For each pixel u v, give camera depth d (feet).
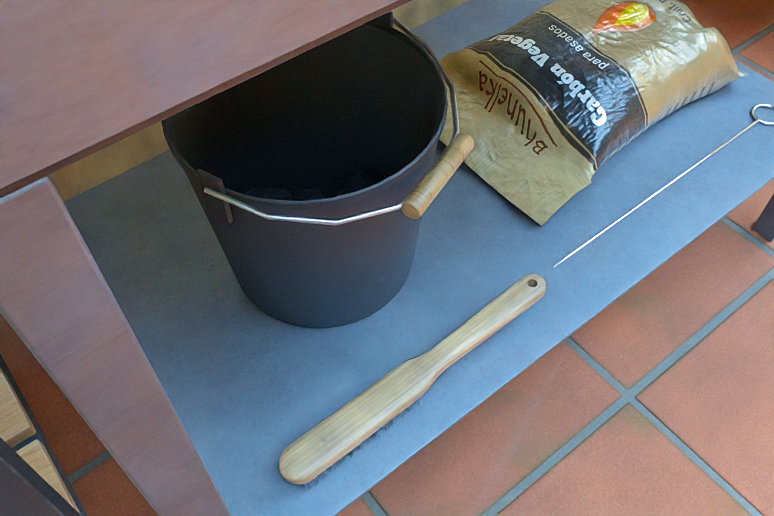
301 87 2.151
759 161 2.508
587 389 2.743
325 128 2.264
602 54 2.479
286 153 2.304
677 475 2.543
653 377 2.776
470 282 2.218
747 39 3.981
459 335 1.966
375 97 2.125
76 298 0.755
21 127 0.579
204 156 2.012
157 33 0.602
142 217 2.382
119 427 0.952
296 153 2.319
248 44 0.669
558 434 2.637
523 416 2.679
